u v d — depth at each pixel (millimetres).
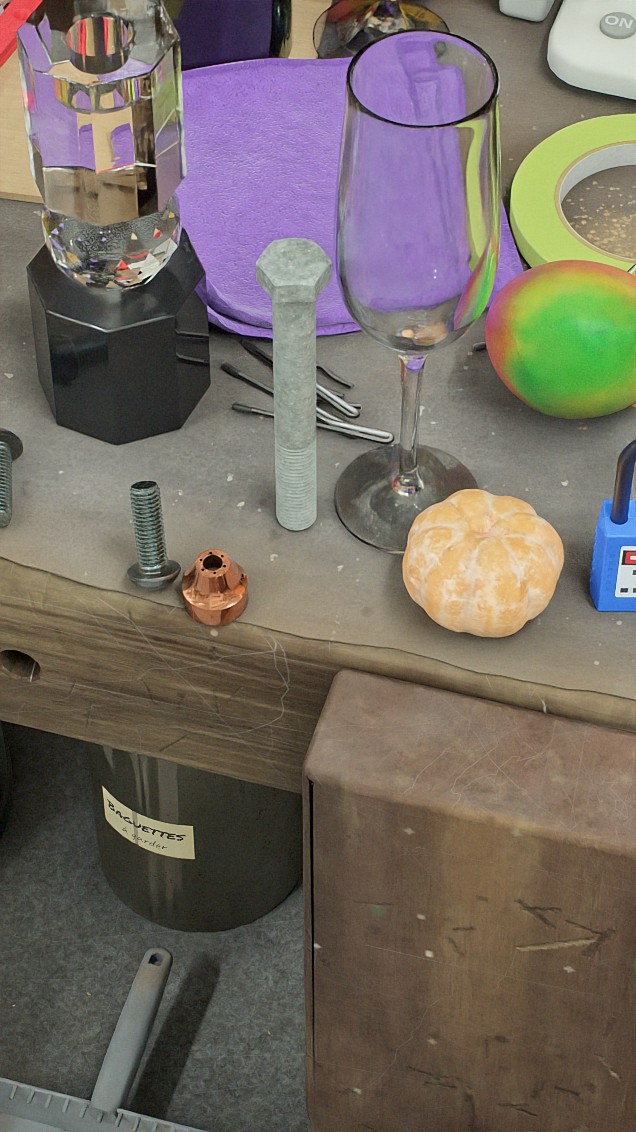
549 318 1068
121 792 1915
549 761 1031
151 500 1062
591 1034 1106
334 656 1066
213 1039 1961
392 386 1151
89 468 1122
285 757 1124
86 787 2102
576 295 1070
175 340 1095
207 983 1991
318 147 1231
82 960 2003
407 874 1058
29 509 1108
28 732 2136
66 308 1087
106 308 1087
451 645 1064
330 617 1073
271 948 2010
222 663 1088
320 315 1161
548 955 1072
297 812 1980
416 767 1029
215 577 1056
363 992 1131
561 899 1041
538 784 1024
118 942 2013
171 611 1078
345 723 1043
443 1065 1156
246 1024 1969
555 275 1083
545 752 1034
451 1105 1179
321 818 1047
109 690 1124
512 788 1023
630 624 1069
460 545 1041
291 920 2025
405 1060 1162
